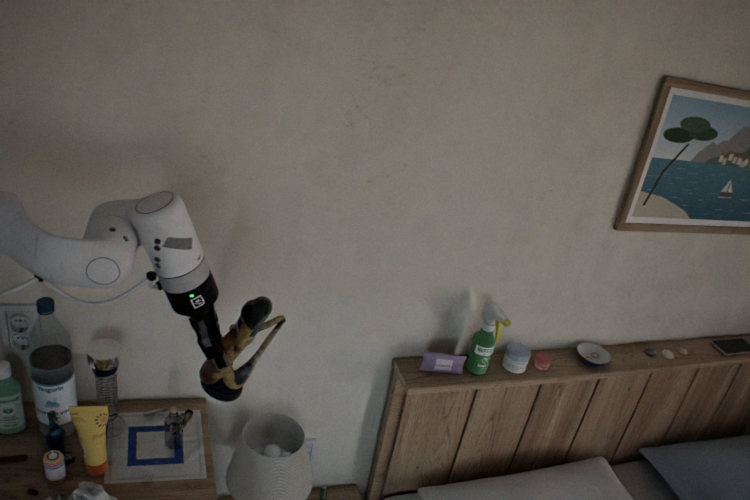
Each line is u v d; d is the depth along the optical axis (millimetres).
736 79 1517
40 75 1076
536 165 1466
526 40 1312
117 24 1076
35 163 1145
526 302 1658
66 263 794
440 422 1699
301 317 1480
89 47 1080
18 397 1256
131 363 1409
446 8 1233
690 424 2080
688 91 1476
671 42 1413
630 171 1555
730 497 1770
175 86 1158
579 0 1301
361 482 1811
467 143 1389
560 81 1380
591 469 1809
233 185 1282
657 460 1958
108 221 845
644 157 1525
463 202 1457
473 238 1513
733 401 2098
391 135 1329
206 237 1319
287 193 1325
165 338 1403
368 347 1578
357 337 1554
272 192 1314
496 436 1795
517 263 1587
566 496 1690
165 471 1282
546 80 1370
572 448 1934
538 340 1738
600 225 1608
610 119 1465
